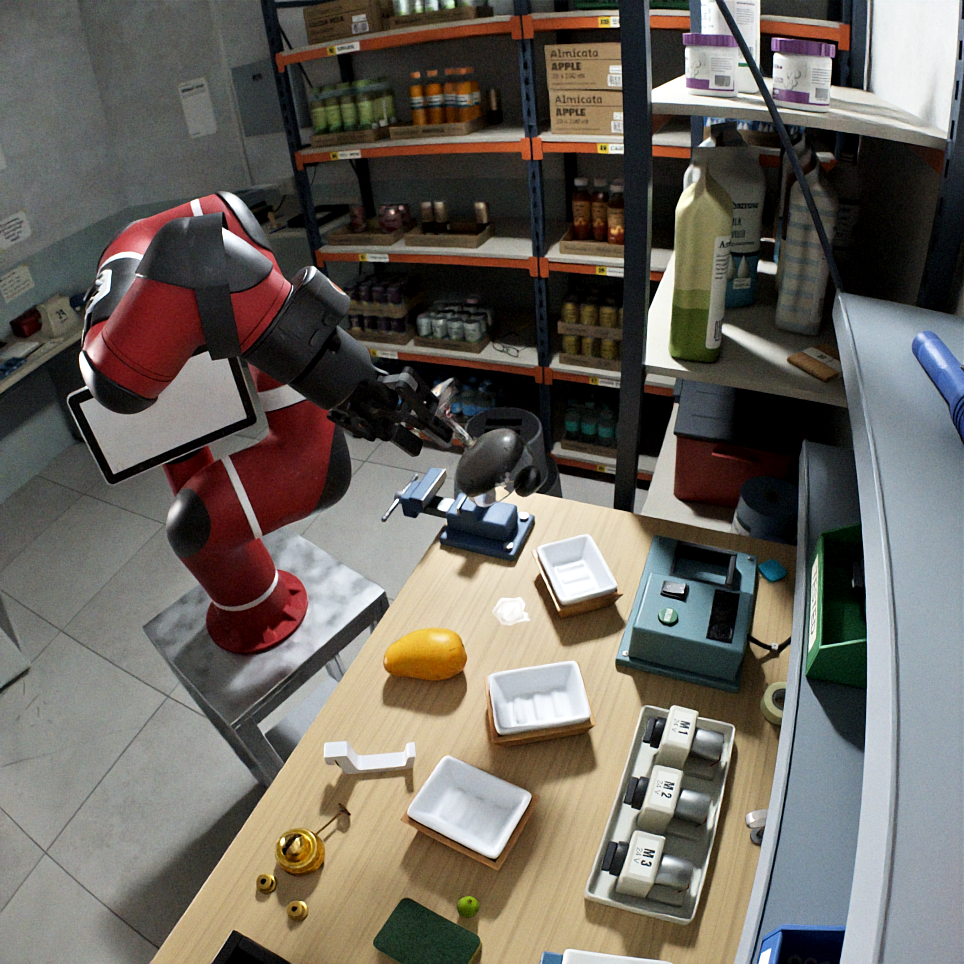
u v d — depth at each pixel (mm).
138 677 1937
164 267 473
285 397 898
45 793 1581
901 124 618
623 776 654
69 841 1457
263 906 586
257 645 1095
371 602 1166
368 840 647
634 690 765
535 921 554
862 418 428
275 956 484
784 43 610
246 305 510
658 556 923
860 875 206
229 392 898
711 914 528
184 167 2904
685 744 632
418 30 1644
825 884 346
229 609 1070
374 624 1217
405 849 635
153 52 2509
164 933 1258
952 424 408
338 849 640
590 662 809
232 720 982
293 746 1438
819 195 831
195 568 970
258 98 2408
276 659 1078
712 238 809
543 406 2359
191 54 2450
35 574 2398
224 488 871
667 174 2038
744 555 900
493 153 2266
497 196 2377
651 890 549
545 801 664
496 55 2004
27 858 1402
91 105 2776
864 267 1239
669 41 1731
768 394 1552
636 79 658
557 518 1036
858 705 454
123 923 1272
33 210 2671
